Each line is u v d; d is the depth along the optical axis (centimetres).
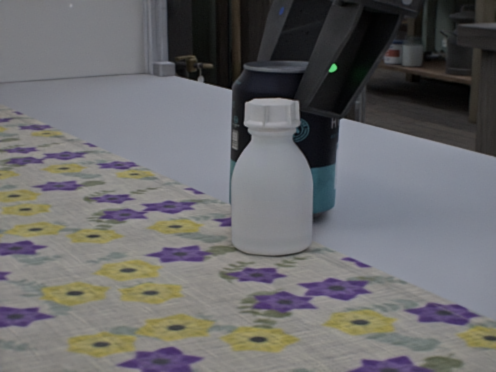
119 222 60.5
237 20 323.7
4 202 65.1
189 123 92.0
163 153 79.7
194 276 51.1
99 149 80.8
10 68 117.2
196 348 42.2
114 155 78.6
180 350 42.0
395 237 57.7
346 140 84.4
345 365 40.5
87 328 44.4
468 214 62.3
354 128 89.5
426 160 77.0
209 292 48.8
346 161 76.7
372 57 55.5
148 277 50.9
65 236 57.8
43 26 117.5
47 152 79.8
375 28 56.2
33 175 72.3
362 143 83.2
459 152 79.7
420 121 451.3
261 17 326.6
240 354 41.6
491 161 76.6
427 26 564.9
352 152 79.8
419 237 57.7
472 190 68.1
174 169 74.3
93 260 53.6
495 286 49.7
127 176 71.9
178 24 289.0
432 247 55.9
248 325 44.7
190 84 115.3
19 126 90.5
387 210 63.3
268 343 42.7
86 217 61.6
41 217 61.6
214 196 66.7
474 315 45.7
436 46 560.9
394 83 563.4
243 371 40.0
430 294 48.4
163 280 50.5
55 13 117.7
